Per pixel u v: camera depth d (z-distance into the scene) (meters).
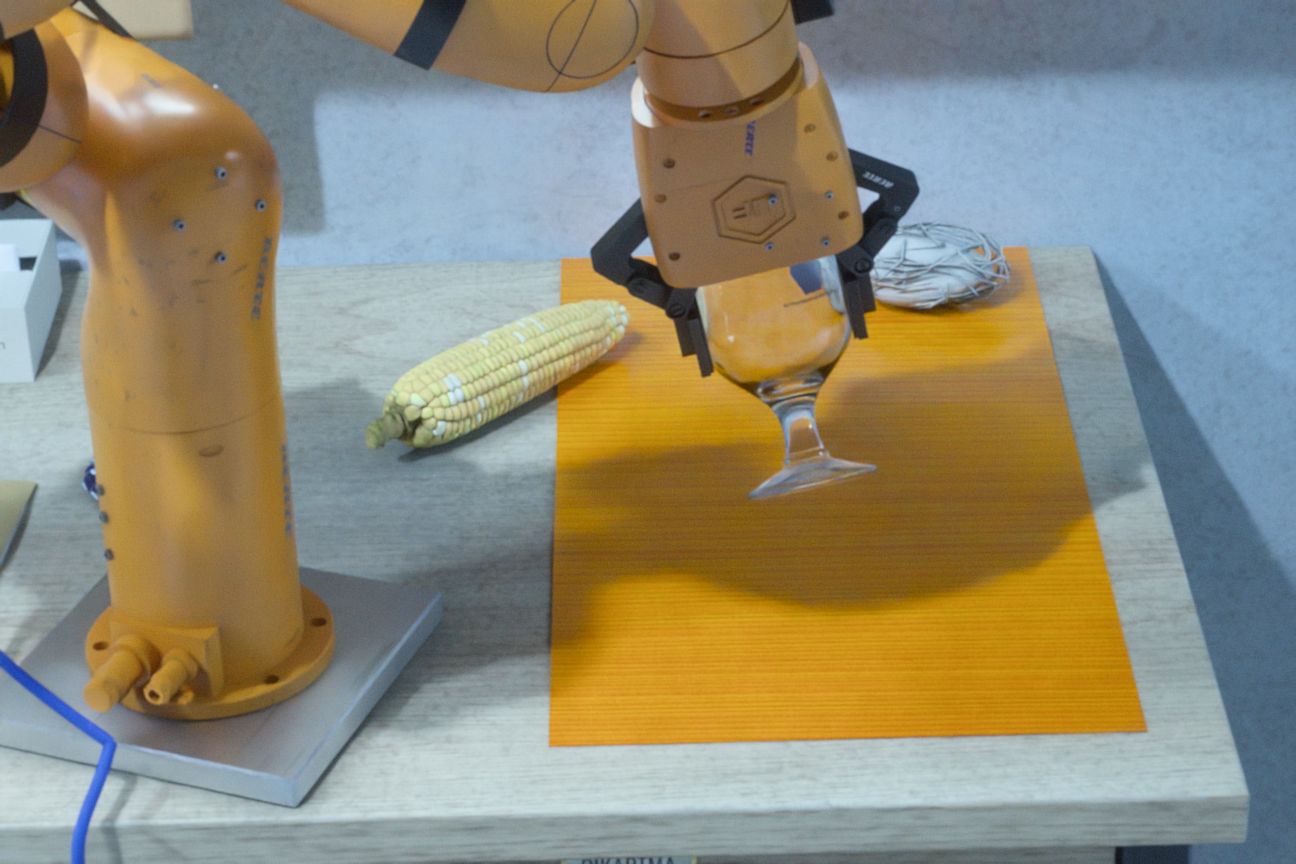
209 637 1.602
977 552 1.767
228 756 1.590
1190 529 2.200
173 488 1.569
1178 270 2.103
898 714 1.637
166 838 1.578
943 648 1.687
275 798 1.580
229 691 1.621
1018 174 2.068
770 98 1.501
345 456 1.875
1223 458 2.173
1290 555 2.211
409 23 1.346
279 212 1.536
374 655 1.664
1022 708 1.639
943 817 1.578
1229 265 2.102
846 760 1.605
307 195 2.069
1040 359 1.954
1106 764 1.597
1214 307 2.117
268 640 1.629
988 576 1.746
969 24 2.017
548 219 2.080
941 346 1.971
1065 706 1.639
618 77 2.032
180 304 1.517
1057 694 1.649
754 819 1.577
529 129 2.049
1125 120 2.051
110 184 1.488
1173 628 1.700
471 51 1.361
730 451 1.868
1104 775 1.590
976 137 2.055
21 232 2.024
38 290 1.984
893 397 1.918
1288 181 2.073
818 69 1.518
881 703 1.645
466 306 2.033
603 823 1.577
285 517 1.616
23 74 1.418
